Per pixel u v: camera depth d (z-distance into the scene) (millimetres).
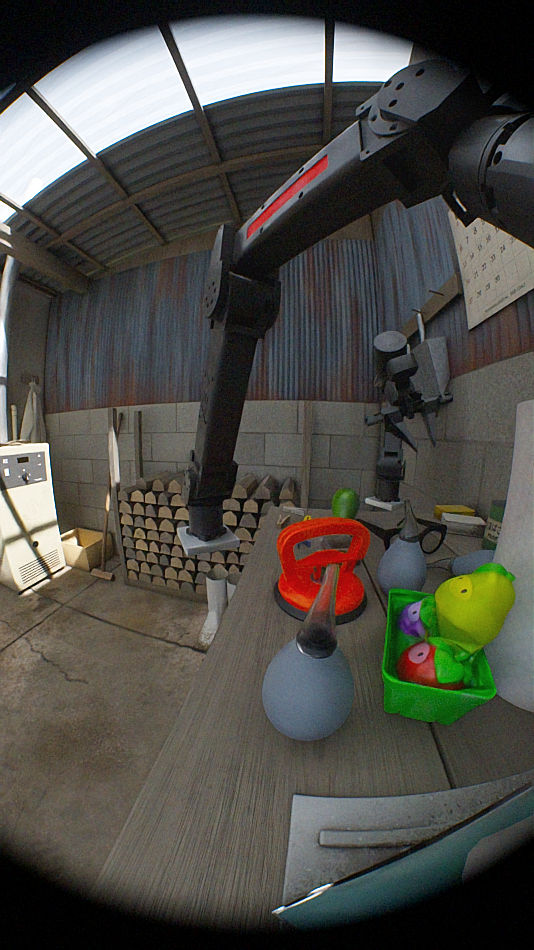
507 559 140
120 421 1620
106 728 575
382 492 654
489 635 110
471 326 492
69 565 1588
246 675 172
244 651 198
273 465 1506
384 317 1177
